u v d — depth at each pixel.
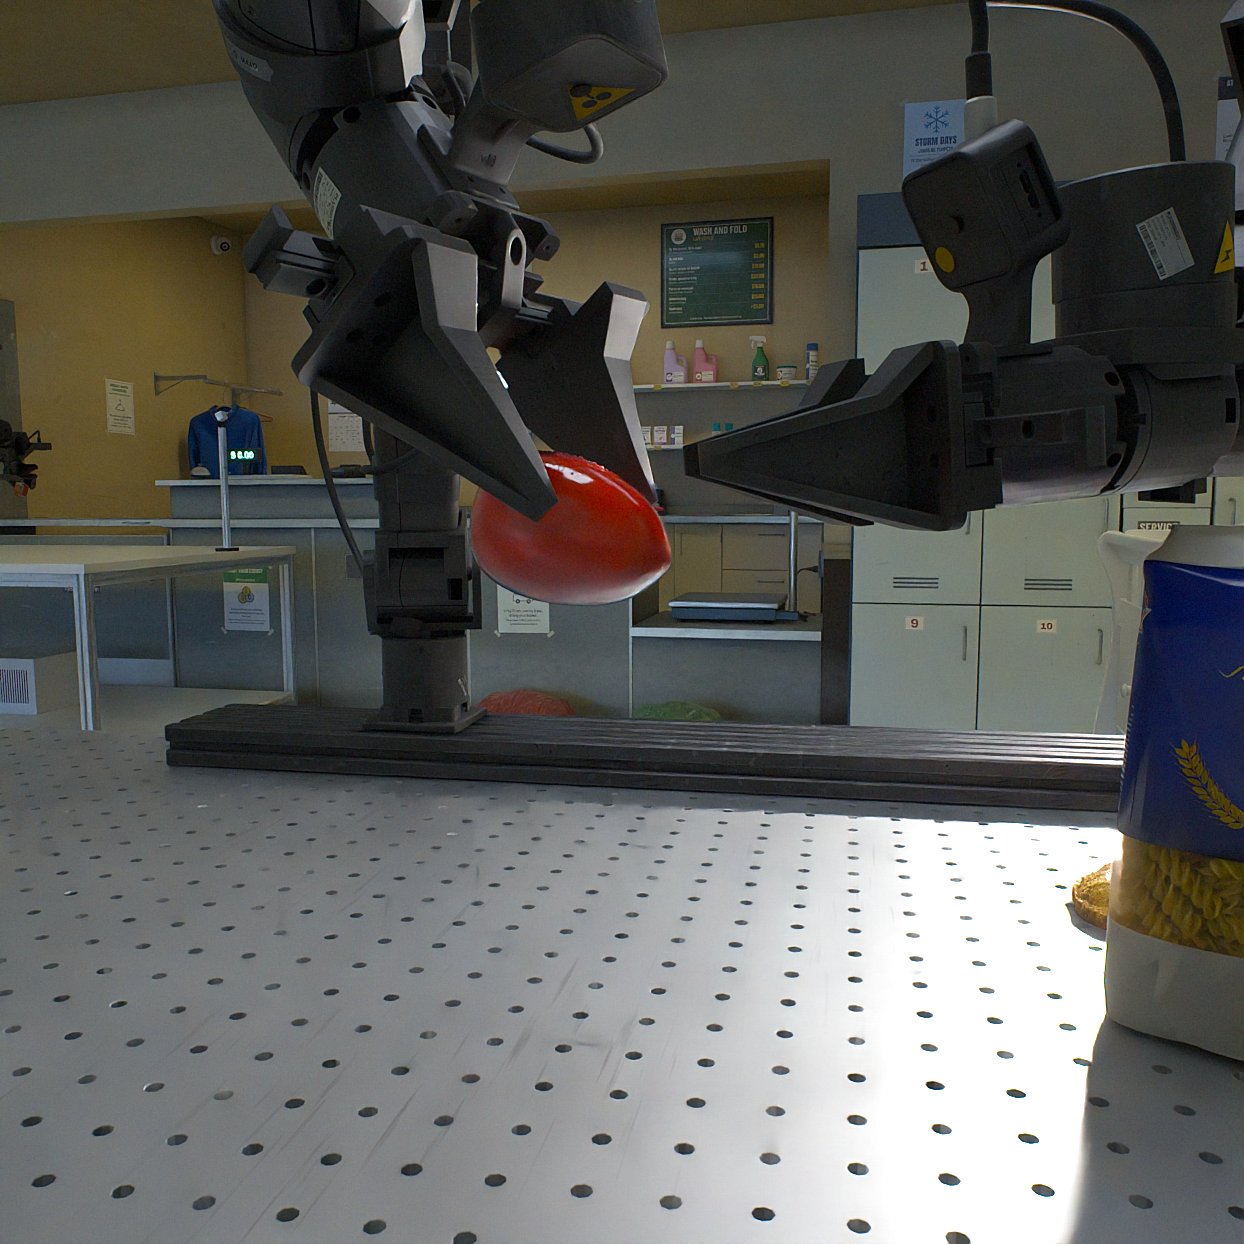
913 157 3.866
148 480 6.167
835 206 3.947
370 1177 0.313
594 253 6.479
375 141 0.355
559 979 0.442
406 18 0.349
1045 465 0.383
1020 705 3.504
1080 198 0.397
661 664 4.321
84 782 0.756
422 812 0.679
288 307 6.980
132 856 0.598
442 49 0.414
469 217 0.342
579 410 0.387
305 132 0.365
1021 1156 0.322
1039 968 0.453
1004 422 0.336
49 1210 0.299
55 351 5.459
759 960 0.459
